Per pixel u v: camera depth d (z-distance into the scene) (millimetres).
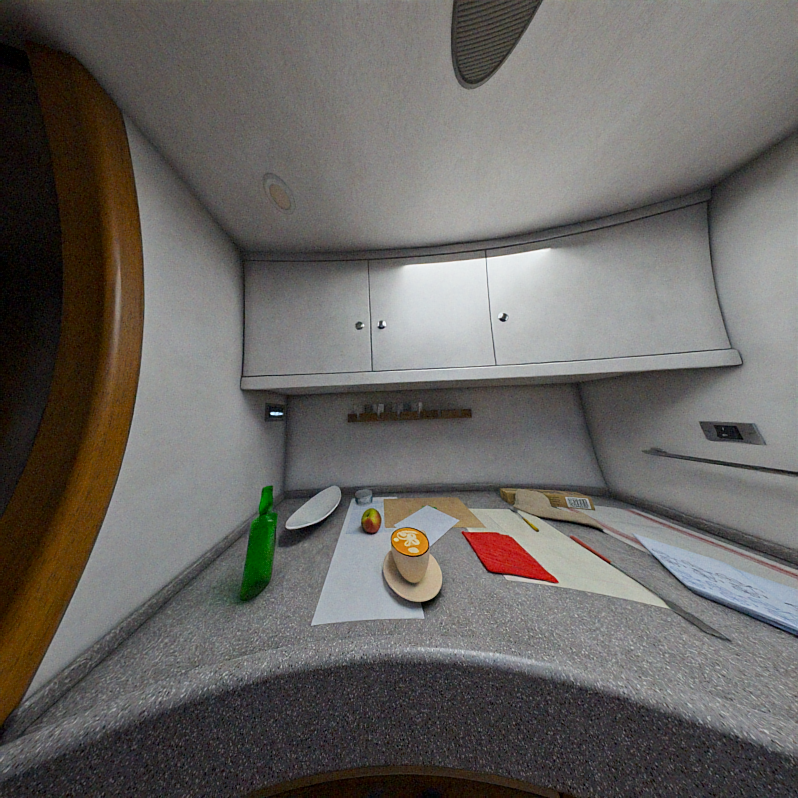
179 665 378
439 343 706
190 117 499
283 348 710
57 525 363
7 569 355
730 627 460
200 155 545
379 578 465
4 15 462
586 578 497
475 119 498
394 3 401
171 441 482
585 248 744
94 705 369
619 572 528
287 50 427
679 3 463
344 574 481
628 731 320
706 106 582
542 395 1010
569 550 575
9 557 357
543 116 517
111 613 428
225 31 422
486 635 369
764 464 673
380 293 736
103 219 434
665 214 750
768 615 479
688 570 549
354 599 423
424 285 738
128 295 434
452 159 545
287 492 944
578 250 744
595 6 438
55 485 368
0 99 468
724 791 317
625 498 890
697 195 752
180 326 515
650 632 418
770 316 659
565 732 318
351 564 508
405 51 428
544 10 427
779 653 438
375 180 566
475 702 320
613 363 684
